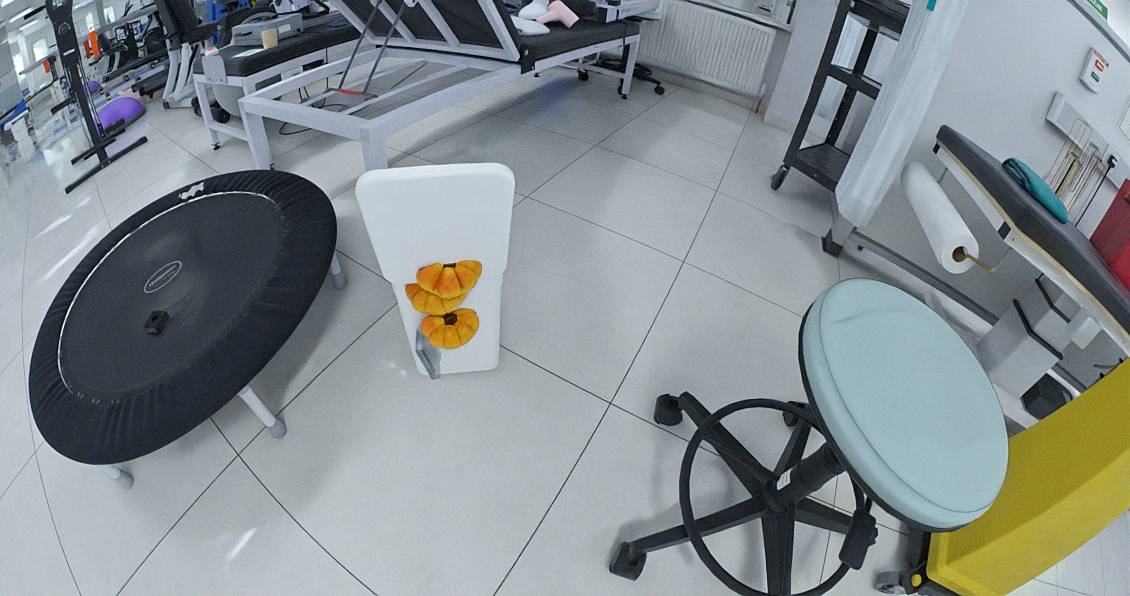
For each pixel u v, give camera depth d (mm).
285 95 2182
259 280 730
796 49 2208
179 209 877
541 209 1396
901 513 271
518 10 1928
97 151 1429
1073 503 251
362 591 537
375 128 783
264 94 990
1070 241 385
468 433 797
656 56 2829
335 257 973
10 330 597
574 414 859
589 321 1055
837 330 390
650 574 626
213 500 571
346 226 1224
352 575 553
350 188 1387
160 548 456
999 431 295
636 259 1260
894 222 1232
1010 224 491
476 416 827
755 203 1657
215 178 975
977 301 1149
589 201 1470
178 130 1810
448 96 956
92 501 441
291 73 1307
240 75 1130
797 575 616
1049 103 605
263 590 484
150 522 482
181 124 1884
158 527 483
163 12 1571
